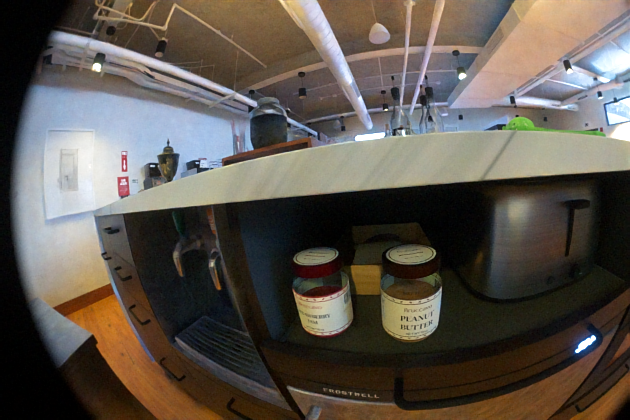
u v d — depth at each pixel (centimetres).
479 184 25.9
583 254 15.6
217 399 29.6
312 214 38.0
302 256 23.0
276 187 12.4
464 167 9.9
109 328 55.5
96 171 102.2
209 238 37.7
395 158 10.6
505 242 20.2
